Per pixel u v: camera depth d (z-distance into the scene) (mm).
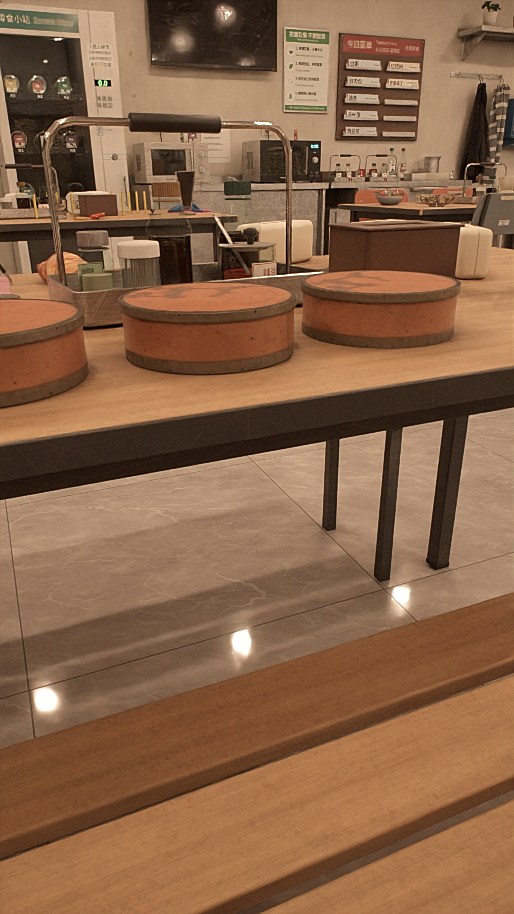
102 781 509
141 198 4498
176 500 1892
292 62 4800
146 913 417
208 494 1926
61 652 1288
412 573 1530
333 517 1708
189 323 461
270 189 4548
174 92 4569
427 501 1868
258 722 563
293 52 4776
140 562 1588
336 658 636
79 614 1400
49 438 368
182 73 4543
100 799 494
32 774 516
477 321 642
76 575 1539
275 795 496
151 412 402
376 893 427
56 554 1626
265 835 466
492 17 5036
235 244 704
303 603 1427
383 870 441
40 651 1292
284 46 4732
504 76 5548
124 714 573
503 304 724
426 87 5304
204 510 1833
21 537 1706
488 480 1992
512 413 2549
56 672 1236
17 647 1304
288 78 4833
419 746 537
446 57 5274
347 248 784
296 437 508
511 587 1474
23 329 411
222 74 4649
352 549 1632
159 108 4570
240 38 4529
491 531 1706
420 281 584
